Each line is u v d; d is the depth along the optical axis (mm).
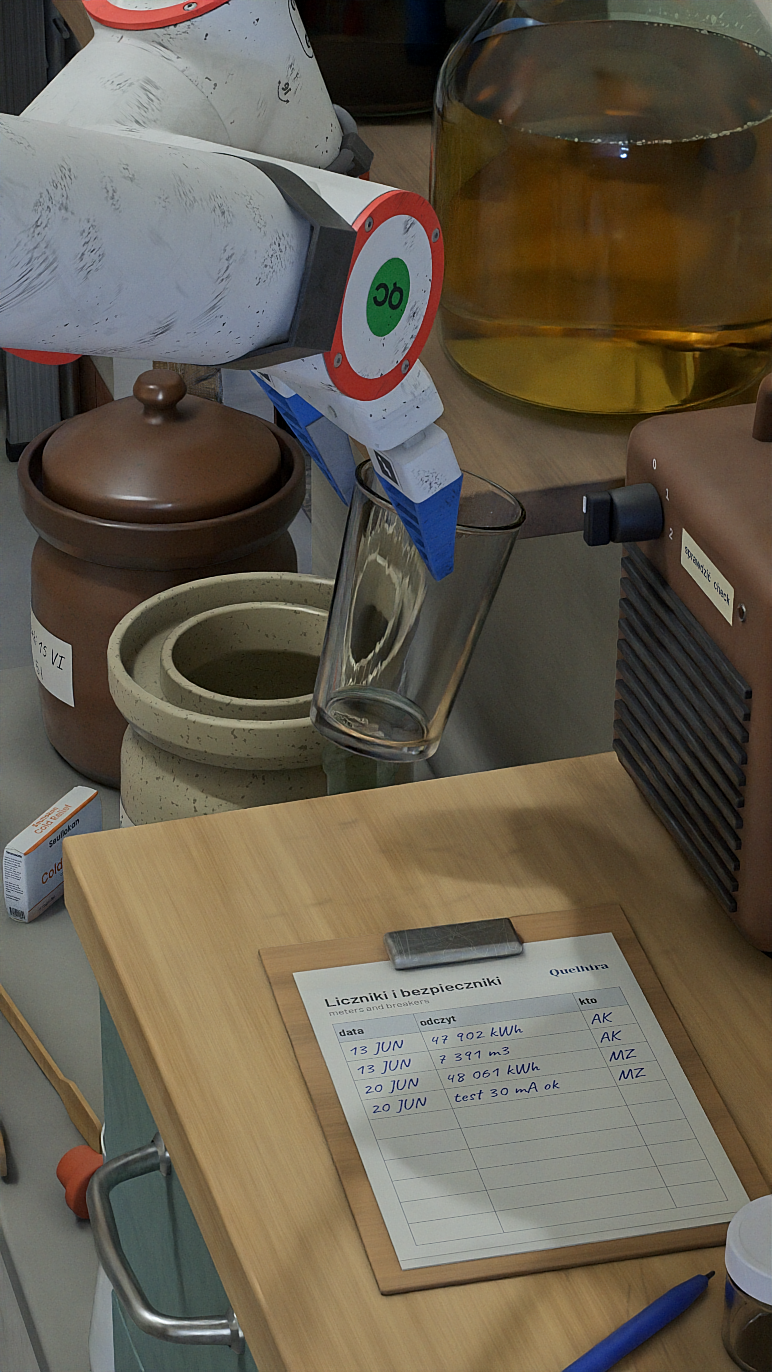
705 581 1534
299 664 2536
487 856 1651
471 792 1700
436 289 1323
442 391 1791
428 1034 1520
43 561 2693
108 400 3831
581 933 1590
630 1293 1377
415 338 1319
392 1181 1431
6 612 3612
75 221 1125
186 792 2406
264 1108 1479
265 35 1377
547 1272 1388
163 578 2638
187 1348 1618
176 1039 1522
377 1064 1500
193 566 2623
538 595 2467
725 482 1548
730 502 1532
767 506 1528
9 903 2577
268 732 2350
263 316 1241
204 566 2638
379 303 1288
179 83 1355
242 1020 1534
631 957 1574
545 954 1574
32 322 1134
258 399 3867
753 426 1585
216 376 3678
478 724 2655
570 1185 1429
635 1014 1534
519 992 1548
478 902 1617
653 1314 1351
